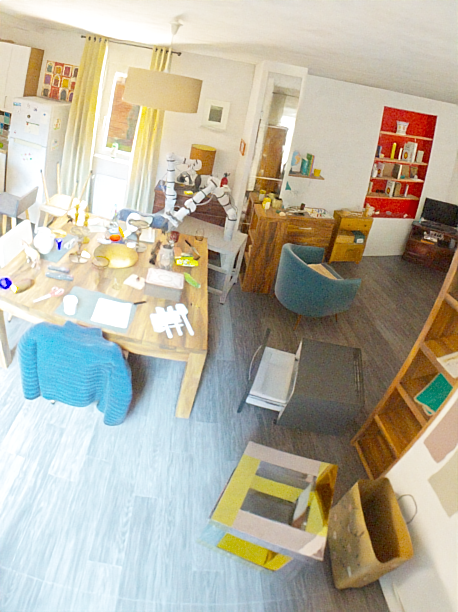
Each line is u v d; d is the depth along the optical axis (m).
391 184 3.995
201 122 3.823
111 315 1.335
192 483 0.717
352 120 3.929
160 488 0.660
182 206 3.394
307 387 1.232
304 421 1.128
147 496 0.599
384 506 0.397
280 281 2.497
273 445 1.009
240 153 3.745
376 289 2.940
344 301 2.266
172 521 0.479
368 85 3.847
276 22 1.599
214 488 0.695
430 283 2.982
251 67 3.904
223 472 0.806
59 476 0.585
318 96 3.923
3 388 1.003
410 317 2.326
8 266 1.452
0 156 3.155
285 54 2.634
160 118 3.631
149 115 3.670
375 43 1.581
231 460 0.894
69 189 3.531
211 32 2.241
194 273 1.959
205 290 1.770
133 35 3.162
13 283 1.323
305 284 2.255
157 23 2.242
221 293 2.555
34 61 3.600
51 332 1.029
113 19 2.365
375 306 2.590
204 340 1.290
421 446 0.523
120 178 3.735
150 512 0.511
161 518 0.488
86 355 1.008
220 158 3.850
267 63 3.278
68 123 3.553
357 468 0.765
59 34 3.828
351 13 1.186
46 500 0.435
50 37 3.822
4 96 3.427
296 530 0.343
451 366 0.763
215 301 2.578
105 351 1.031
